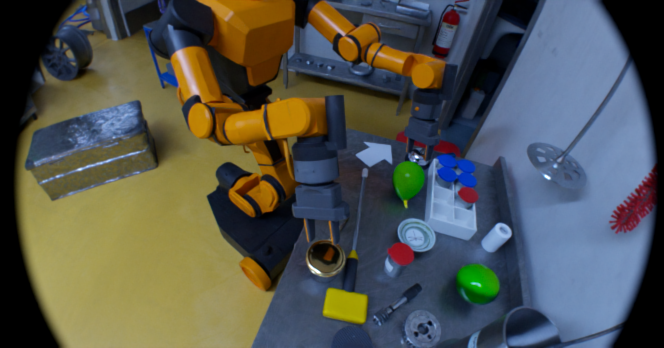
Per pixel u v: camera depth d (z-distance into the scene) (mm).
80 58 2598
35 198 1642
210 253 1569
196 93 615
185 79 614
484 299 543
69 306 1244
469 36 2134
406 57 778
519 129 960
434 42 2421
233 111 634
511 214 737
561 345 329
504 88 1187
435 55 2438
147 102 2486
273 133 504
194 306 1362
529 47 1009
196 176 1943
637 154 425
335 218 527
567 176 638
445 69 726
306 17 887
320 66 2692
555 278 583
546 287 604
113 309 1286
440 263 673
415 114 808
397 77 2682
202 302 1382
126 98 2506
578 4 688
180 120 2346
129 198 1754
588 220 530
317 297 590
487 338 377
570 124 669
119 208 1693
